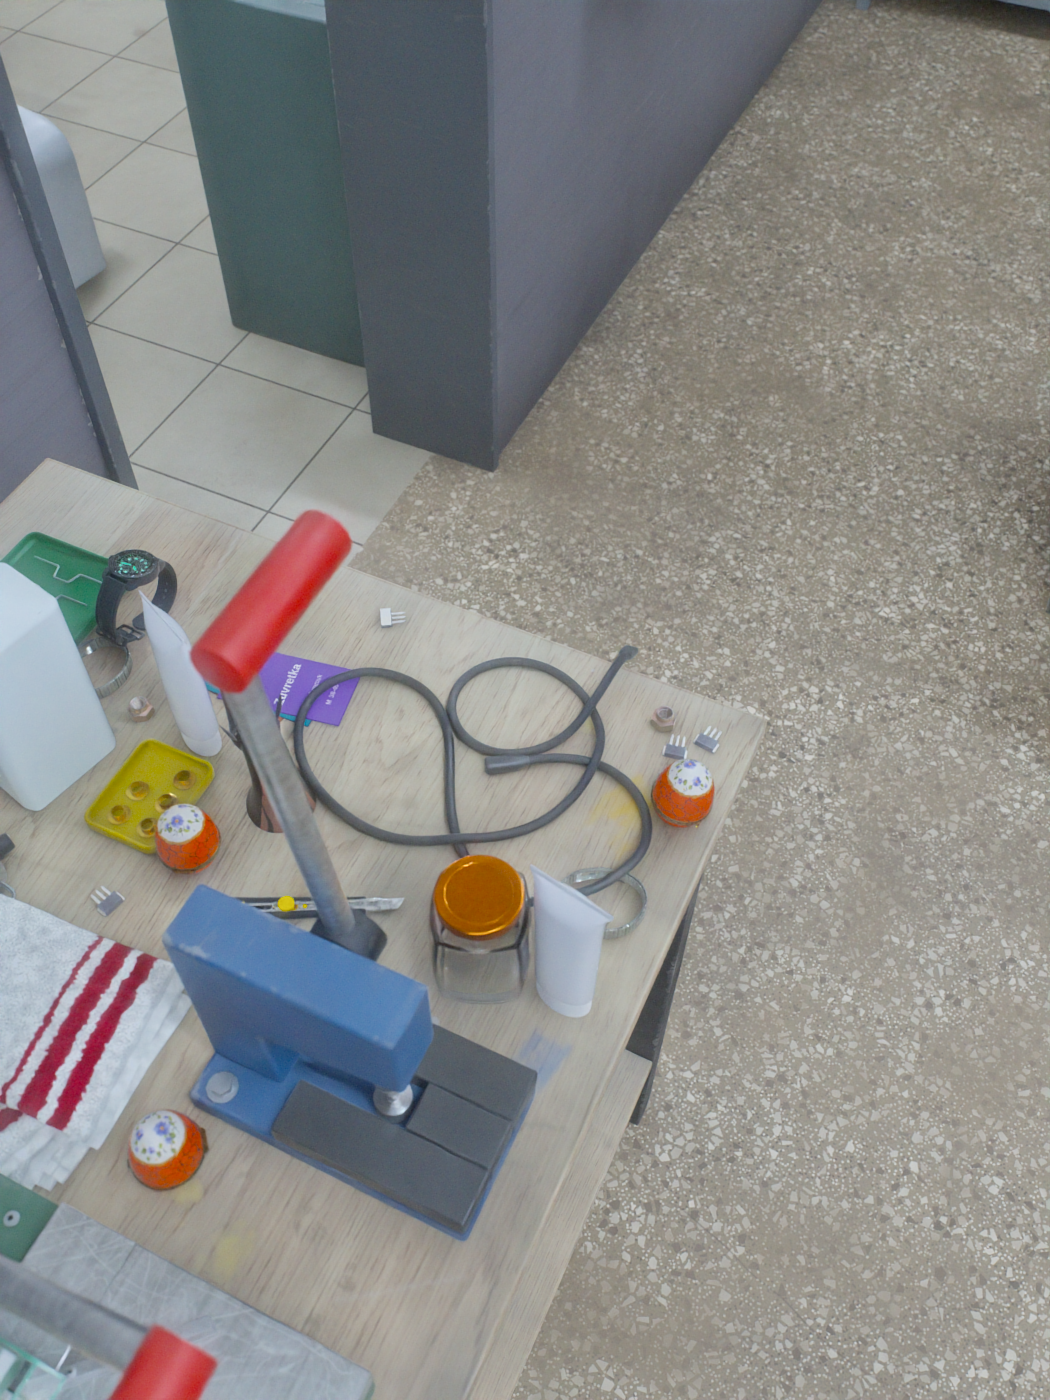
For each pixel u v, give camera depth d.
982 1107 1.767
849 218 3.060
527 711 1.079
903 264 2.948
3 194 1.139
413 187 2.107
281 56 2.237
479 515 2.460
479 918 0.848
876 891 1.969
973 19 3.659
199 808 0.961
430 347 2.355
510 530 2.435
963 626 2.290
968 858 2.004
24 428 1.269
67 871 0.987
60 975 0.902
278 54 2.237
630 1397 1.553
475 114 1.955
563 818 1.016
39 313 1.233
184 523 1.213
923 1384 1.561
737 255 2.970
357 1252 0.820
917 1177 1.710
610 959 0.942
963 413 2.637
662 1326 1.600
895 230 3.030
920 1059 1.808
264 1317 0.751
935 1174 1.712
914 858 2.004
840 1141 1.739
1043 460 2.551
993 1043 1.822
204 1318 0.737
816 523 2.446
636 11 2.398
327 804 1.017
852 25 3.639
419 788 1.033
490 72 1.906
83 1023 0.878
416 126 2.018
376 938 0.759
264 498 2.488
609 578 2.361
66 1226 0.781
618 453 2.565
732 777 1.039
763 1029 1.835
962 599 2.329
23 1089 0.848
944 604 2.322
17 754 0.961
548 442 2.584
